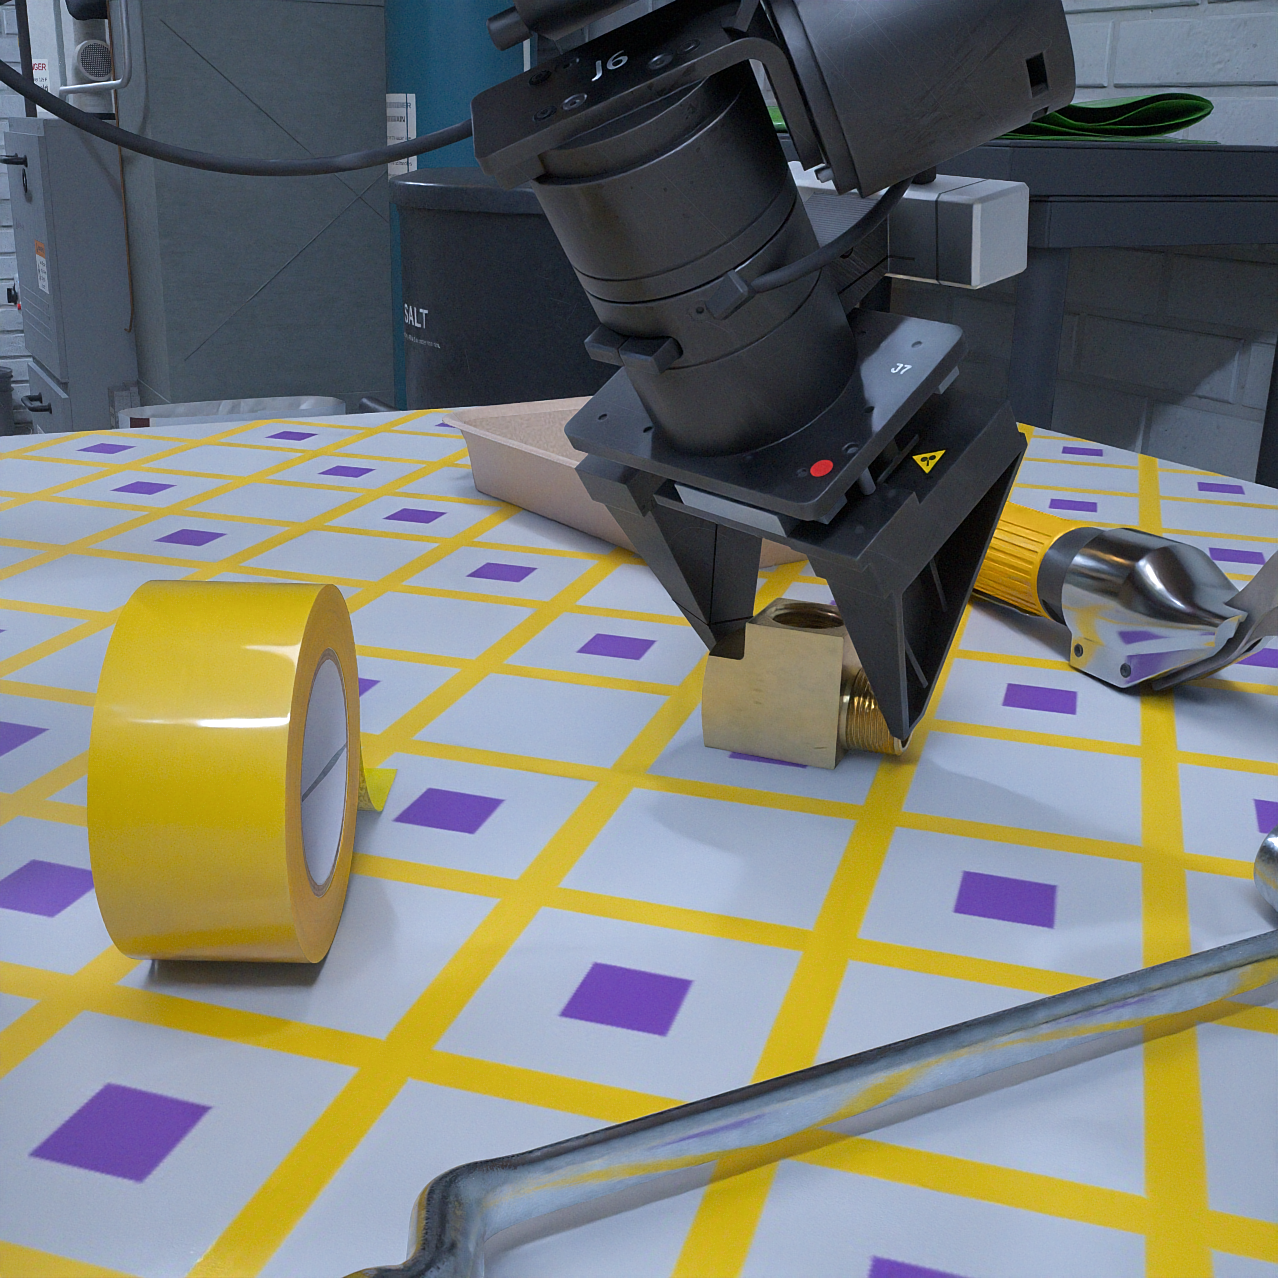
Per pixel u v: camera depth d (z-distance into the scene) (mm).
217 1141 303
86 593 646
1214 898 411
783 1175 298
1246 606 513
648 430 447
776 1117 290
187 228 2367
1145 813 461
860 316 441
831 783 477
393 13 2244
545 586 672
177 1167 296
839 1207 289
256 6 2321
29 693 534
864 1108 301
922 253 434
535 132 365
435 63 2225
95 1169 294
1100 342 1699
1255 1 1473
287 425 1009
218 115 2341
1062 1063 336
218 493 823
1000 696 554
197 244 2381
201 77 2314
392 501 815
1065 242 1216
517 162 369
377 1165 298
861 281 441
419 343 2011
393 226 2355
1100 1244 281
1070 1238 283
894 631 427
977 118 365
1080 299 1717
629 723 521
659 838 437
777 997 359
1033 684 567
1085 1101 323
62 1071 324
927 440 426
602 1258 275
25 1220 281
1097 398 1714
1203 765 498
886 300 1956
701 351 397
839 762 491
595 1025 346
